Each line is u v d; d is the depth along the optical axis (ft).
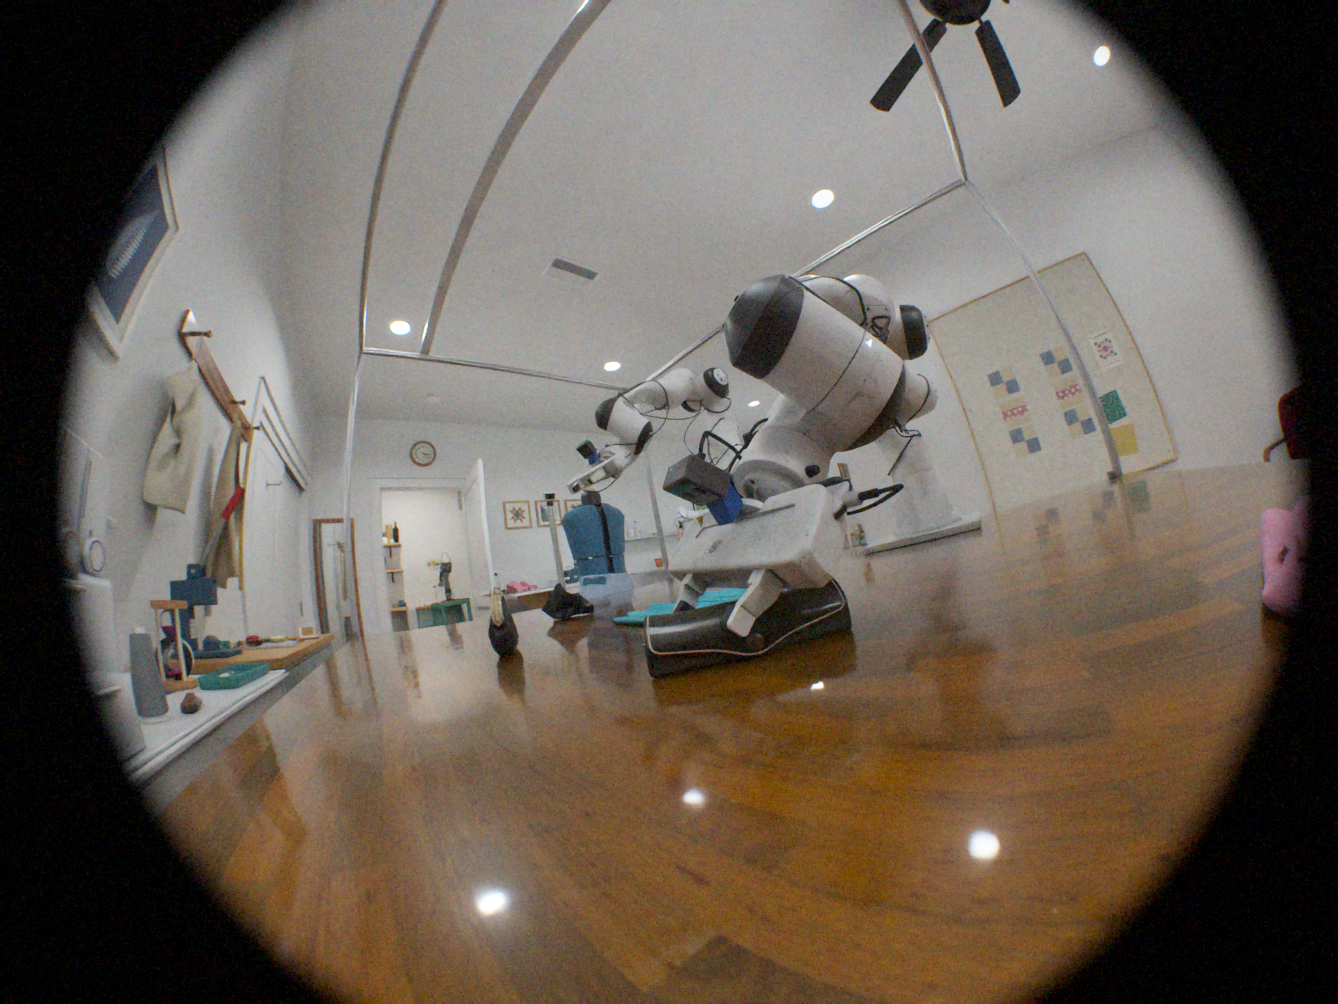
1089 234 3.590
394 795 0.322
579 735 0.556
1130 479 1.342
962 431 6.186
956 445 6.290
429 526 14.054
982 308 5.579
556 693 0.817
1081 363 1.886
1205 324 2.082
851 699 0.494
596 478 3.000
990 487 5.750
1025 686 0.321
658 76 3.038
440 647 1.747
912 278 6.637
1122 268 3.248
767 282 0.920
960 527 2.085
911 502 2.563
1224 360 1.876
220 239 1.489
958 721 0.326
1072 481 4.543
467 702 0.773
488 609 8.838
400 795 0.325
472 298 6.319
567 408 12.419
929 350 6.568
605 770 0.427
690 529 1.294
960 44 2.037
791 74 3.079
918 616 0.789
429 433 10.526
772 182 5.091
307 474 7.051
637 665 0.995
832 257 3.544
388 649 1.752
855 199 5.500
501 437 12.379
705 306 8.513
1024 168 4.003
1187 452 2.753
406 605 12.006
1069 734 0.200
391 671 1.147
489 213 4.579
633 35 2.408
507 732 0.581
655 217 5.585
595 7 0.980
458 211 4.317
